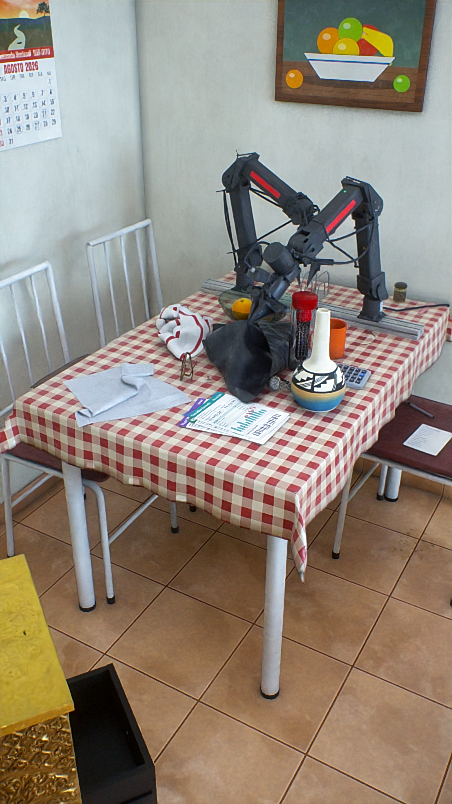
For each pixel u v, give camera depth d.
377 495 2.793
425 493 2.836
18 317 2.249
